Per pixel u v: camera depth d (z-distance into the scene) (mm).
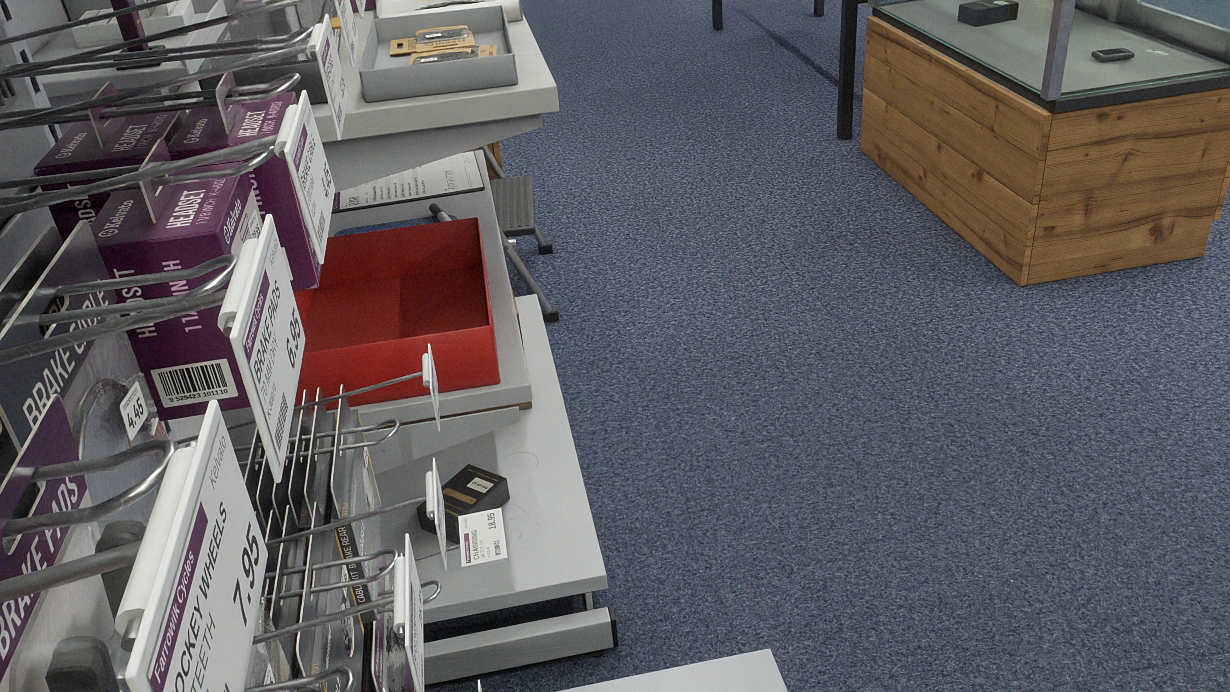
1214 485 1794
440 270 1630
